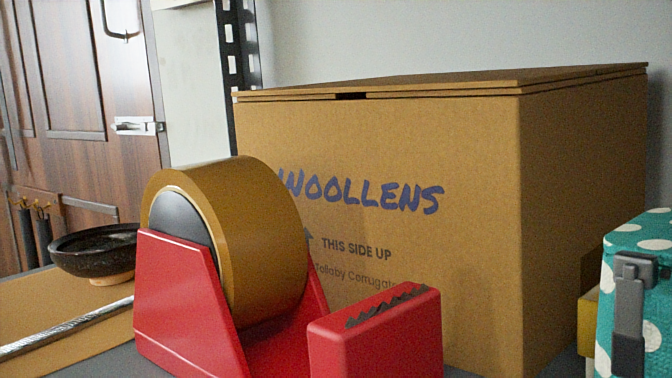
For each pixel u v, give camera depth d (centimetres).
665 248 18.4
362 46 65.8
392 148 34.5
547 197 32.1
